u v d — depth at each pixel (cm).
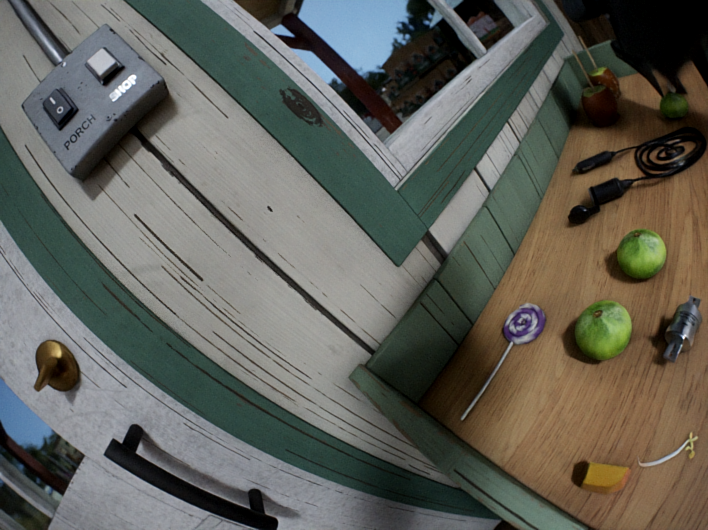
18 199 14.6
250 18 23.1
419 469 36.1
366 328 30.2
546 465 16.1
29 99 12.0
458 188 33.2
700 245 13.5
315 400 28.6
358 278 29.4
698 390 8.7
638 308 17.7
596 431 14.7
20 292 16.5
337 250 28.3
